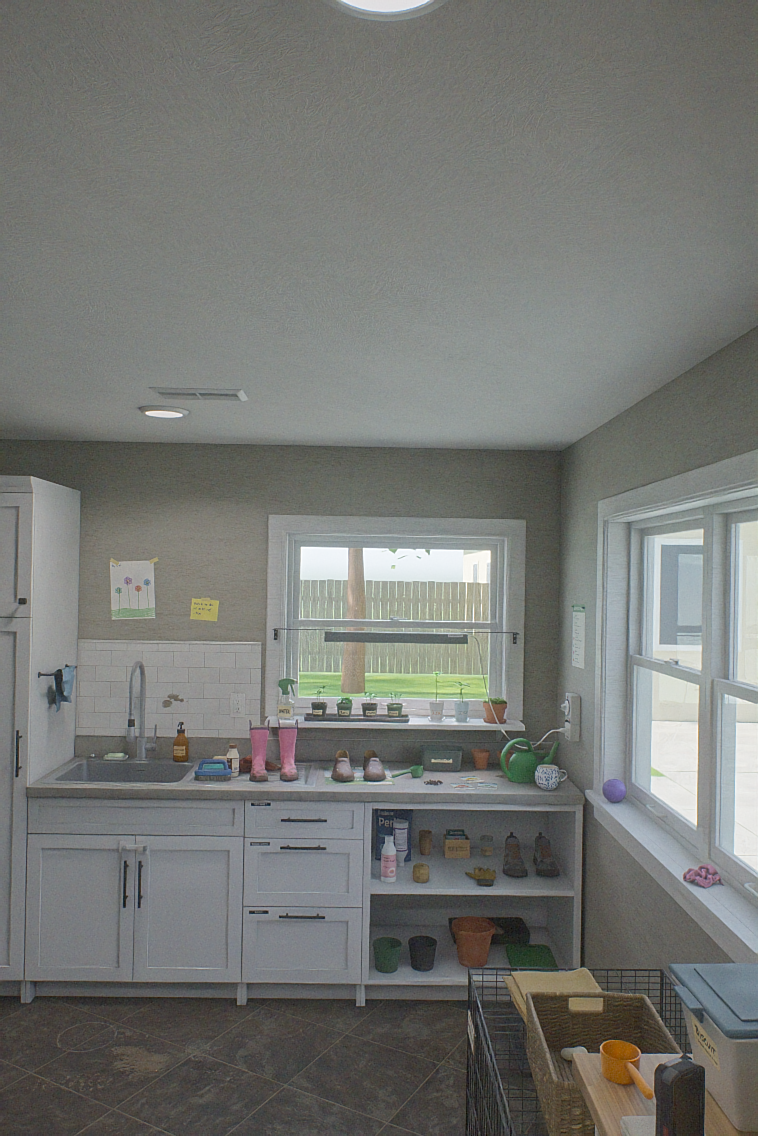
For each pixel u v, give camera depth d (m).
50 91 1.163
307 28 1.019
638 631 3.418
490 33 1.022
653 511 2.909
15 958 3.627
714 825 2.586
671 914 2.671
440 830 4.248
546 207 1.496
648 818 3.130
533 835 4.256
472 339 2.327
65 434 4.057
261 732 3.879
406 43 1.044
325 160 1.341
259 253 1.733
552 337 2.294
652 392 2.935
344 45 1.050
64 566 4.031
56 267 1.834
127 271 1.851
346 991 3.730
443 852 4.136
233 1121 2.880
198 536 4.251
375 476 4.268
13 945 3.627
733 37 1.021
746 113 1.186
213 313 2.137
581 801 3.647
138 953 3.636
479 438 3.956
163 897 3.647
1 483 3.616
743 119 1.201
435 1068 3.213
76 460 4.243
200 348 2.470
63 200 1.503
